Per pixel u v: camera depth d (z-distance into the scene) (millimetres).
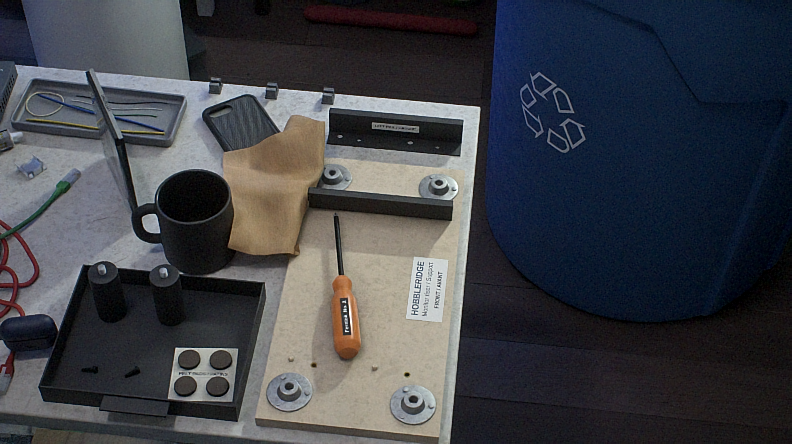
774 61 1693
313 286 1350
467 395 2107
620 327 2214
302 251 1384
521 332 2201
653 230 2003
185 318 1334
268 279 1376
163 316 1314
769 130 1838
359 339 1278
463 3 2807
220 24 2759
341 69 2667
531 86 1938
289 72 2656
